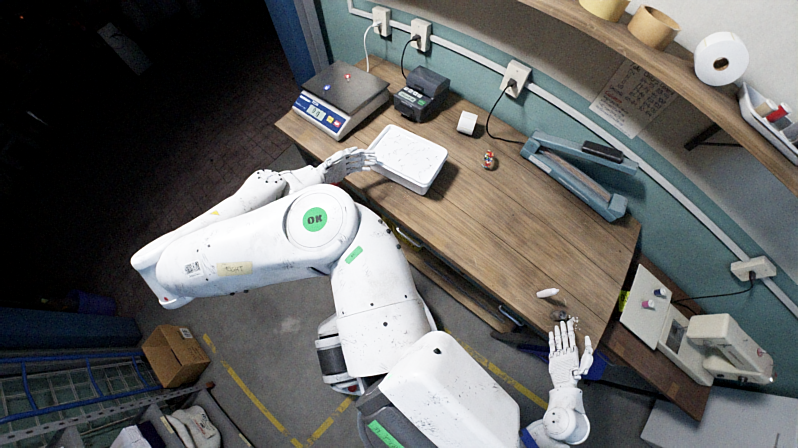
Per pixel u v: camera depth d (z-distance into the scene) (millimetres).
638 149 604
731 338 449
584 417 414
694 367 598
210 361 1355
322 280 1582
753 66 268
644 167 614
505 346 1413
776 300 460
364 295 245
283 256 254
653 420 1075
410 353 200
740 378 463
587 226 762
